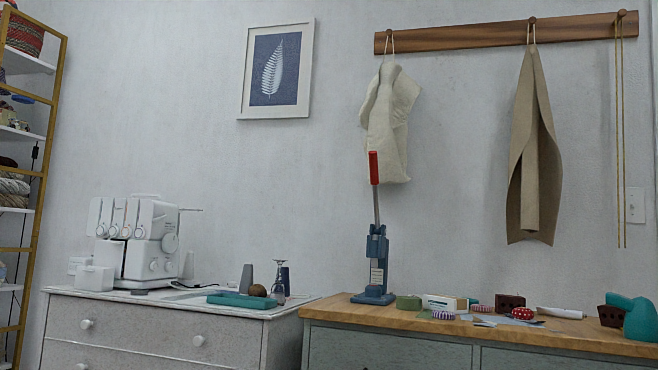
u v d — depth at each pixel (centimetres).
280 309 121.1
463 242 149.3
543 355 98.6
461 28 158.1
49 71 208.5
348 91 169.5
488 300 144.4
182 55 195.2
